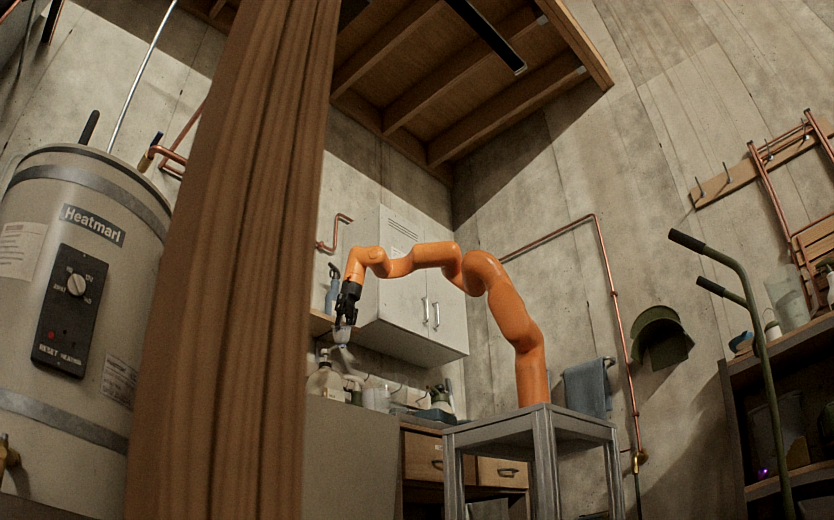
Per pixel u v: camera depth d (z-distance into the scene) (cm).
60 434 74.5
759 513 133.5
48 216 88.4
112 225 98.6
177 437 27.8
